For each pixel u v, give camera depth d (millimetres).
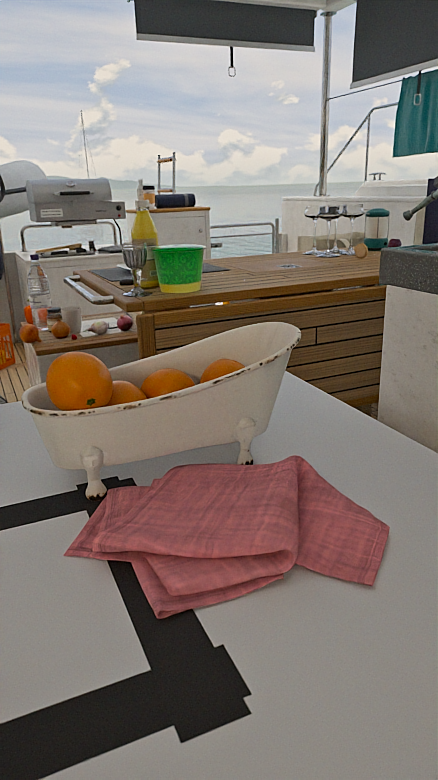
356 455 510
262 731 256
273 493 392
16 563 377
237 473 444
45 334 2377
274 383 482
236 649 301
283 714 264
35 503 448
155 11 3450
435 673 284
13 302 3995
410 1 3154
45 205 3499
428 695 272
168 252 1442
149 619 324
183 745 251
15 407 650
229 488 421
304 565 358
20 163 4922
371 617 321
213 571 346
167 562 355
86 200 3588
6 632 319
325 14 3908
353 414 600
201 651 300
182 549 355
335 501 412
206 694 275
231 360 518
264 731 256
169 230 4044
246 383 463
